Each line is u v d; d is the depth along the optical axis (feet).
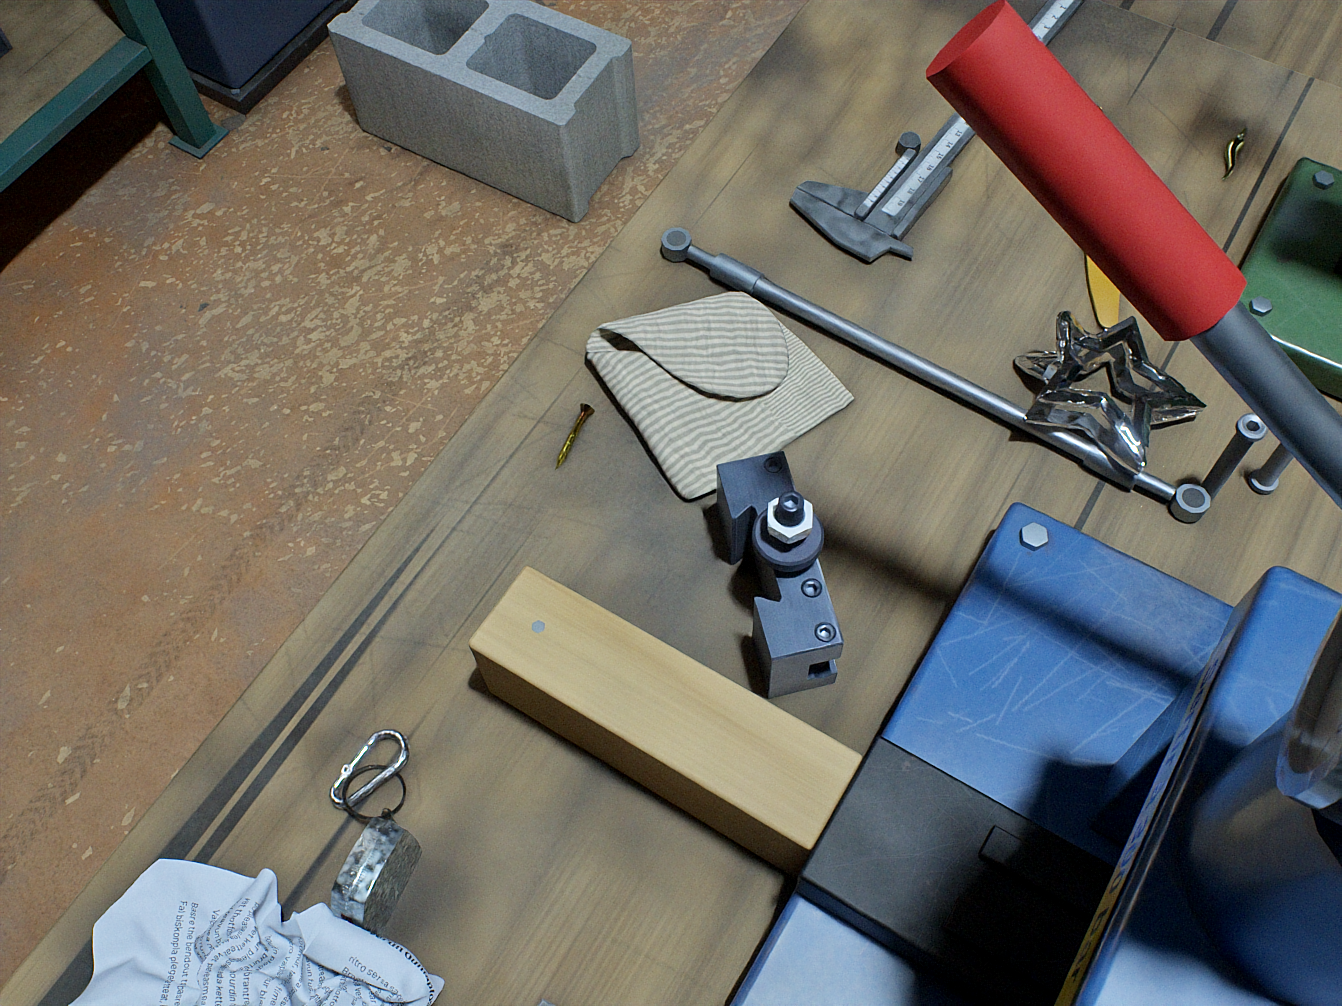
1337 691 0.735
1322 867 0.752
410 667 1.756
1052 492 1.861
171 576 5.061
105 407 5.466
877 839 1.448
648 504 1.871
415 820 1.652
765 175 2.178
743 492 1.711
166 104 5.974
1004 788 1.552
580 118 5.518
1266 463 1.811
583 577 1.816
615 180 6.016
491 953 1.569
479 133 5.707
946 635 1.652
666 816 1.645
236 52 6.090
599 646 1.573
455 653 1.764
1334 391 1.911
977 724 1.592
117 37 5.640
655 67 6.368
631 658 1.564
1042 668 1.626
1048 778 1.556
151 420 5.427
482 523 1.863
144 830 1.656
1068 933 1.393
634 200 5.952
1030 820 1.456
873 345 1.961
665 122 6.190
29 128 5.386
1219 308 1.070
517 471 1.905
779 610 1.626
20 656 4.911
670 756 1.502
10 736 4.753
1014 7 2.362
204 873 1.603
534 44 5.796
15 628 4.969
